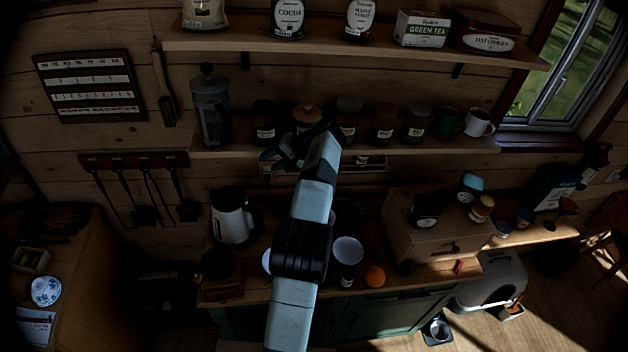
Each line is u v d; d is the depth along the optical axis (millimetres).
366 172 1243
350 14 682
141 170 1051
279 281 481
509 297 1841
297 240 470
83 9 712
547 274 2207
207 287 926
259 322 1247
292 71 952
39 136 955
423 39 740
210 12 648
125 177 1159
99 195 1206
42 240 1057
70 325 967
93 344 1100
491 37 758
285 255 464
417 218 1034
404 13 707
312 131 729
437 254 1146
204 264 938
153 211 1326
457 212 1148
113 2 720
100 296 1207
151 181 1196
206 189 1276
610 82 1256
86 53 783
